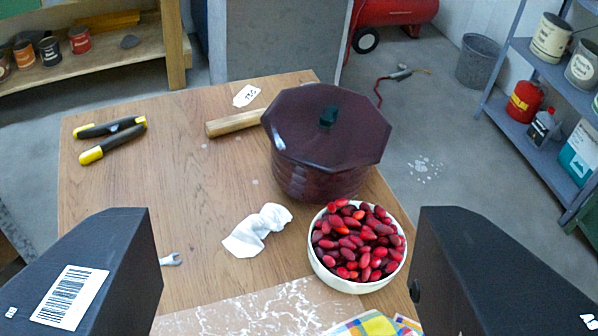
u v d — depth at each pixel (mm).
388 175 1805
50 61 1723
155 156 761
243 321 567
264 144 811
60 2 1425
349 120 671
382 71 2349
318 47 1550
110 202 678
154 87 2055
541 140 1814
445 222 94
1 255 1138
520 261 79
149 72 2139
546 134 1779
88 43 1829
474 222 94
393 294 621
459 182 1822
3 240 1178
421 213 100
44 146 1704
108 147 750
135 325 82
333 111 658
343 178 641
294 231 684
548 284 72
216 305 579
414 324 587
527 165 1954
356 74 2297
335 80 1698
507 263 79
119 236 85
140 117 792
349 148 628
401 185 1774
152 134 799
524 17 2066
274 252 653
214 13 1492
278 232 679
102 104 1934
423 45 2628
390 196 755
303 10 1411
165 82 2090
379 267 587
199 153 778
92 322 61
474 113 2189
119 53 1858
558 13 1829
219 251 642
